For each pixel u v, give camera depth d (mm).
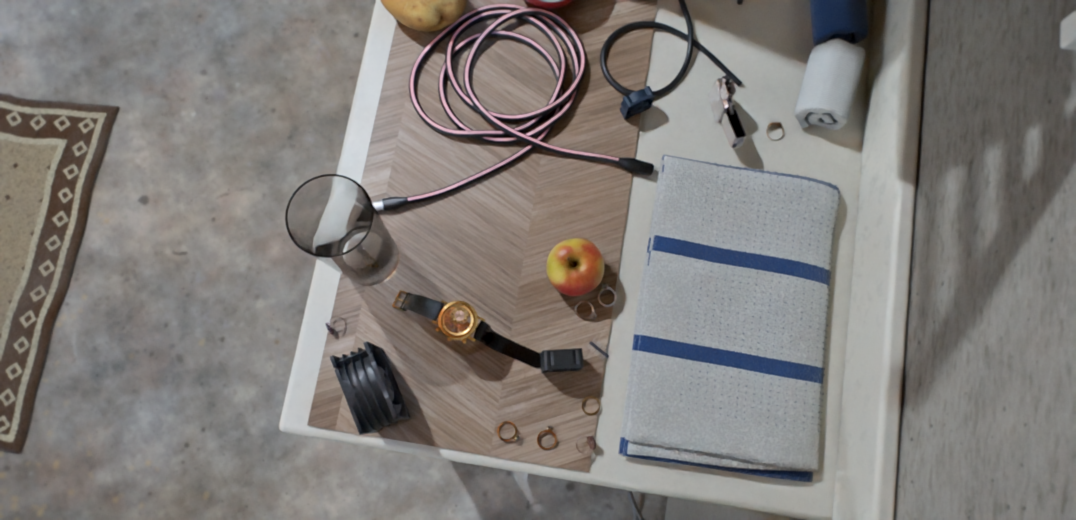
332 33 1800
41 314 1652
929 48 717
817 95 751
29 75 1775
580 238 727
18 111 1745
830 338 753
